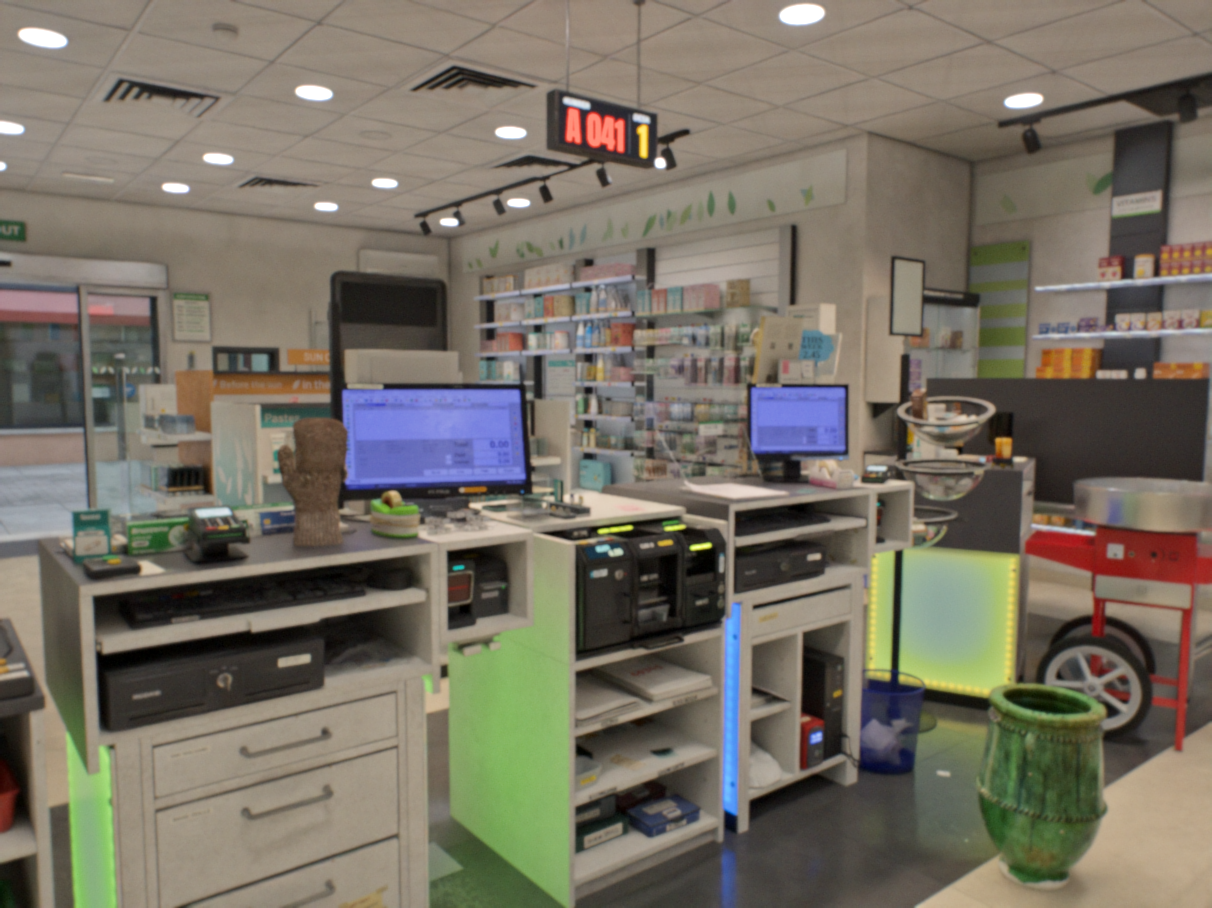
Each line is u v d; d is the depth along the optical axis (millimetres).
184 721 1651
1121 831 2707
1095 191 5705
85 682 1547
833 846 2614
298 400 5615
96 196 7684
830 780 3045
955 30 3964
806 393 3129
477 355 8973
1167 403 3766
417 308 2579
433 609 1953
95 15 3844
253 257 8601
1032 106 5065
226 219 8426
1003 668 3642
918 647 3798
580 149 3499
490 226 9118
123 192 7511
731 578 2584
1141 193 5429
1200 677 4119
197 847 1684
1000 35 4025
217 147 6024
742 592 2644
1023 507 4163
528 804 2426
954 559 3701
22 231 7439
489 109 5132
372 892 1914
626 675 2602
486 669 2568
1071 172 5815
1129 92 4797
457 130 5597
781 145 5918
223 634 1823
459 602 2046
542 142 5914
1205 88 4694
